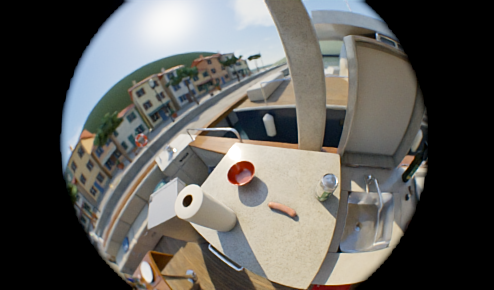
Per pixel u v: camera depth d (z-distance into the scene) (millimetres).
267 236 278
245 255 238
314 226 242
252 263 207
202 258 790
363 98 239
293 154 524
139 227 830
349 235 230
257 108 2565
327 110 1669
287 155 535
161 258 462
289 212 305
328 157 420
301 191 366
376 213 194
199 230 355
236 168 535
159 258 442
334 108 1535
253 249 251
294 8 174
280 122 2531
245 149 694
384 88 136
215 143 1296
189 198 271
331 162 394
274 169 500
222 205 327
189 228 722
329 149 653
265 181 467
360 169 355
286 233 264
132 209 969
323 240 188
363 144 350
